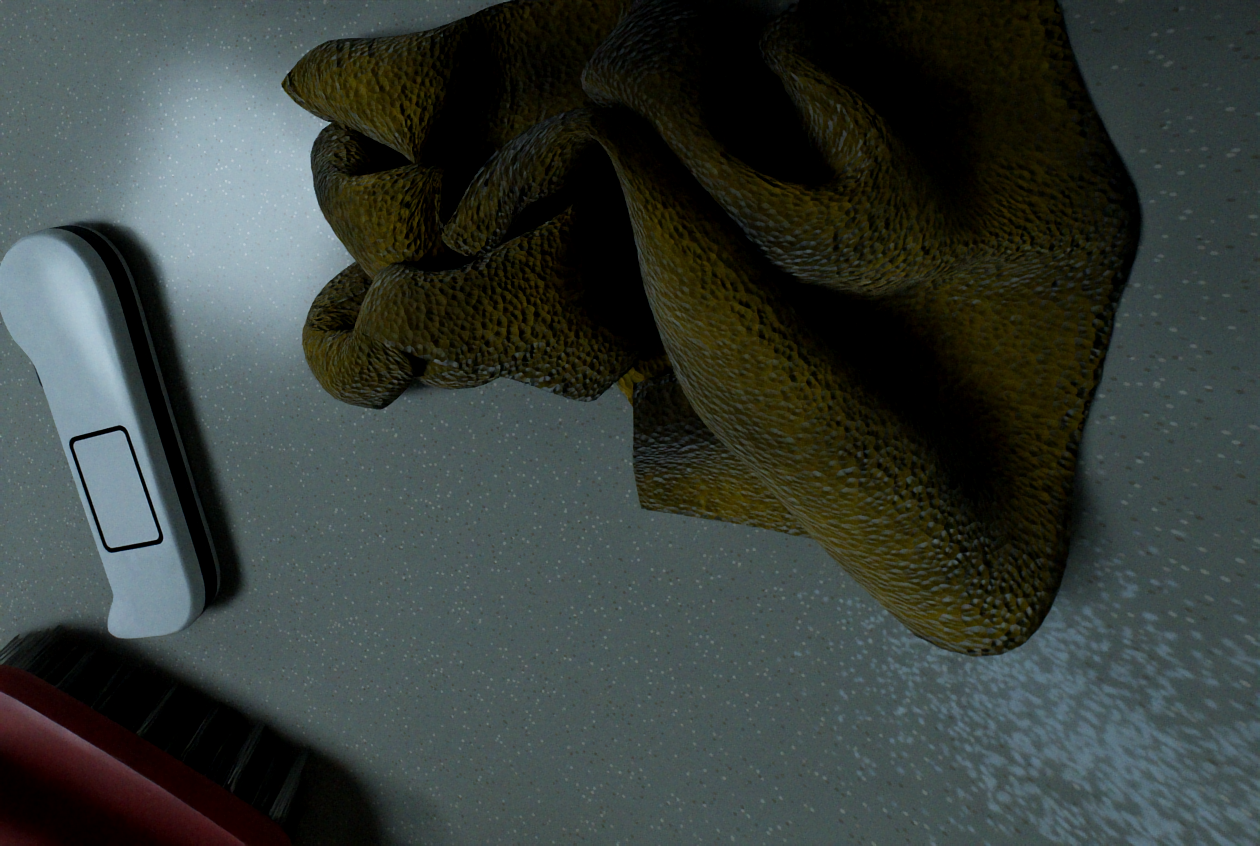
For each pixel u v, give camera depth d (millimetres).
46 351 274
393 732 267
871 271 172
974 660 209
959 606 180
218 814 252
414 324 186
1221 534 194
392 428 256
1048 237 184
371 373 220
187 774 260
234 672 285
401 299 189
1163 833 205
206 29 263
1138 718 202
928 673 213
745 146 208
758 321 165
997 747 211
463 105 222
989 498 184
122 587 274
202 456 280
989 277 194
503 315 185
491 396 244
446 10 236
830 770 223
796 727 224
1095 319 192
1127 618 200
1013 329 196
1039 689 206
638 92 182
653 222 166
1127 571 198
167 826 255
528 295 186
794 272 173
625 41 191
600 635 240
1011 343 197
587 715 244
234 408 274
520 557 246
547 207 218
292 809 275
